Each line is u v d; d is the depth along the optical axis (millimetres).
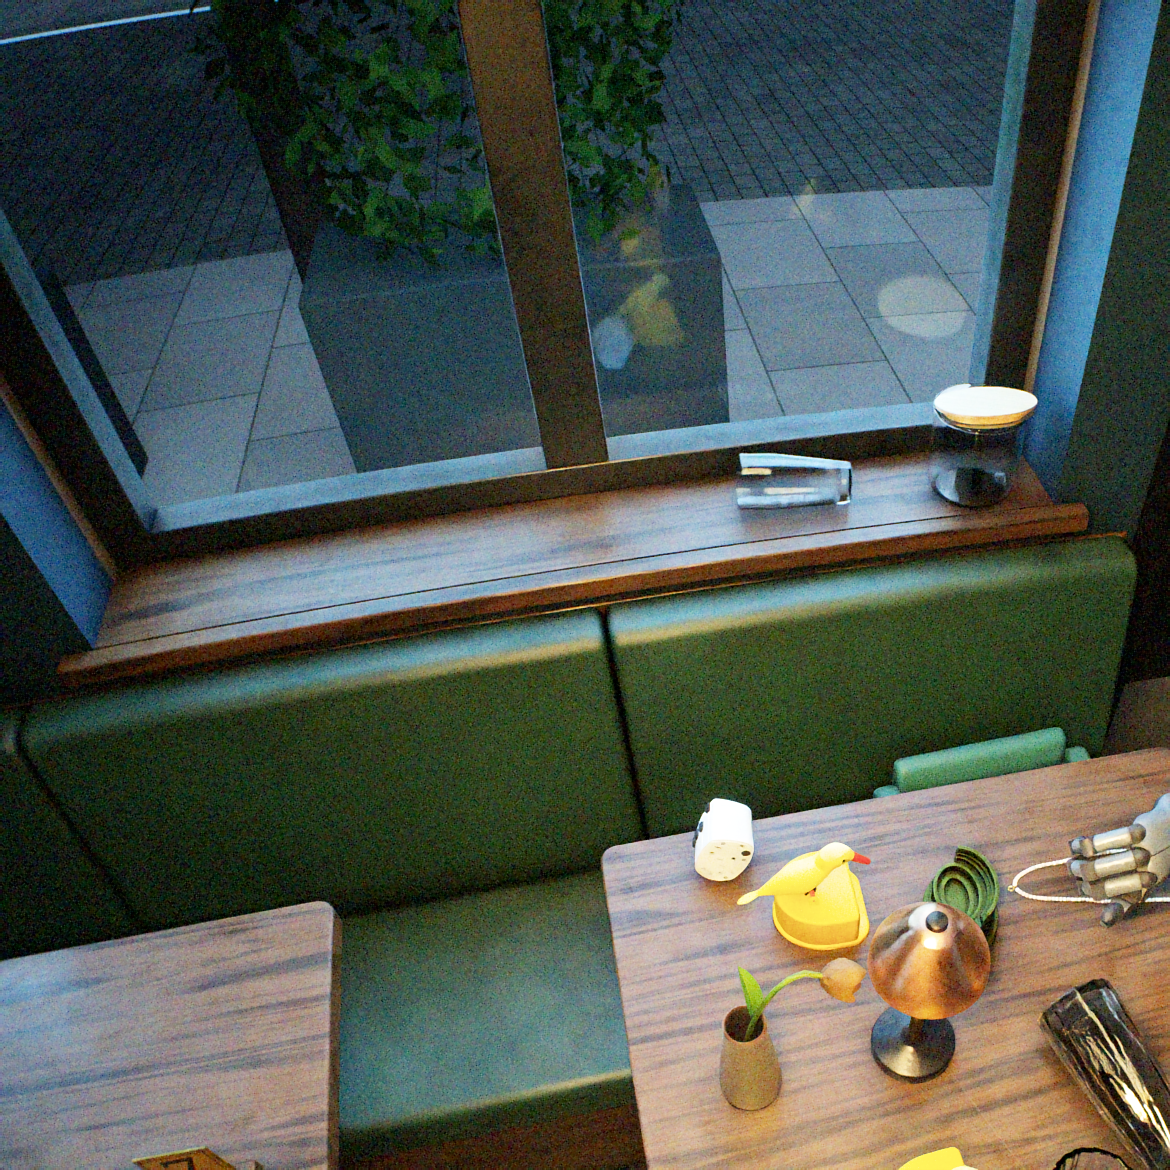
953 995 818
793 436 1322
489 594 1177
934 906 820
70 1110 909
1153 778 1215
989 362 1299
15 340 950
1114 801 1191
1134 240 1052
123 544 1168
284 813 1234
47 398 1007
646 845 1127
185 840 1219
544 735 1262
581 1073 1267
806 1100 958
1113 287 1093
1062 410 1249
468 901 1411
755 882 1103
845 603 1255
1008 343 1283
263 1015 982
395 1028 1291
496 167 967
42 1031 955
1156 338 1159
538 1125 1351
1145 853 956
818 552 1255
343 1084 1241
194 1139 902
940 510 1305
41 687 1124
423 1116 1226
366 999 1313
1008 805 1181
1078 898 1104
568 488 1289
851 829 1151
